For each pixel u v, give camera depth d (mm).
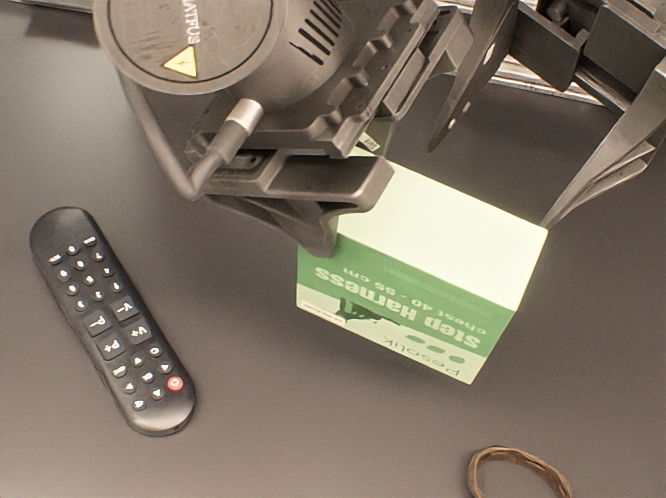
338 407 696
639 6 475
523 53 566
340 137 368
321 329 723
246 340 712
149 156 776
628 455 700
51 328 699
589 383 725
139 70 296
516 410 709
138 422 654
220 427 679
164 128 790
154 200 758
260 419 685
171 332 708
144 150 778
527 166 811
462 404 706
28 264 720
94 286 696
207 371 697
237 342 710
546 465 668
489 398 711
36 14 832
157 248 739
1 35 818
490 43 519
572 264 772
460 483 678
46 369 684
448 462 685
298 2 369
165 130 789
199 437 674
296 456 675
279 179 403
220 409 685
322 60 381
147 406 659
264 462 671
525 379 721
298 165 402
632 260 779
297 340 716
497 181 801
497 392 714
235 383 696
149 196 759
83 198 752
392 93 377
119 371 667
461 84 531
